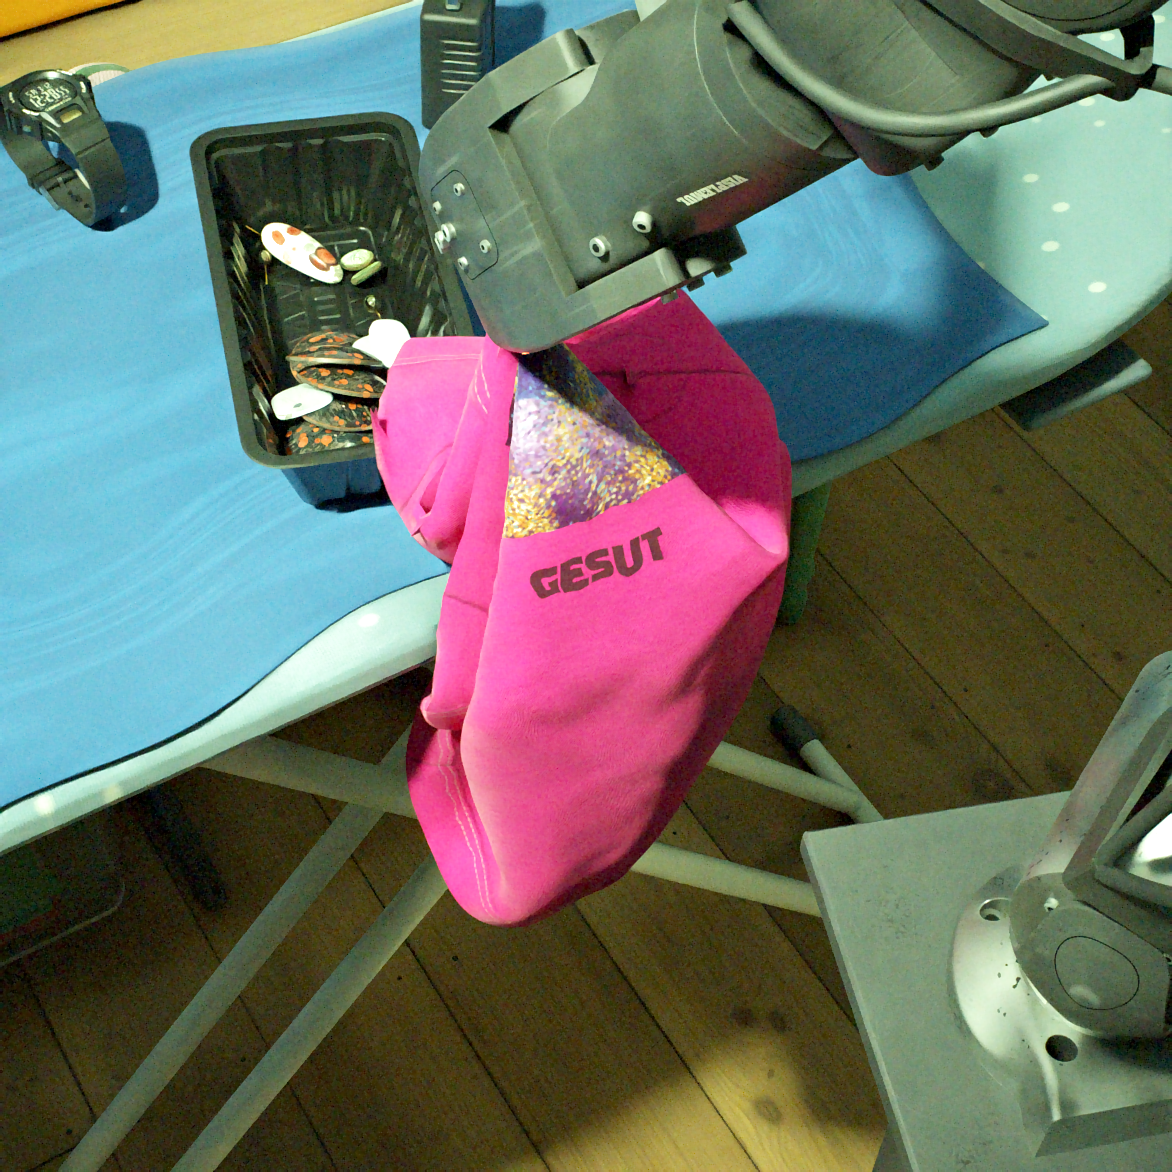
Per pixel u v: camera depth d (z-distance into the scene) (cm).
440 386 79.3
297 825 180.7
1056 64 46.2
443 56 97.2
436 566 82.0
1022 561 204.7
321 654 79.2
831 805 178.0
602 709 81.1
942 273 95.0
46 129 90.6
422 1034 168.0
